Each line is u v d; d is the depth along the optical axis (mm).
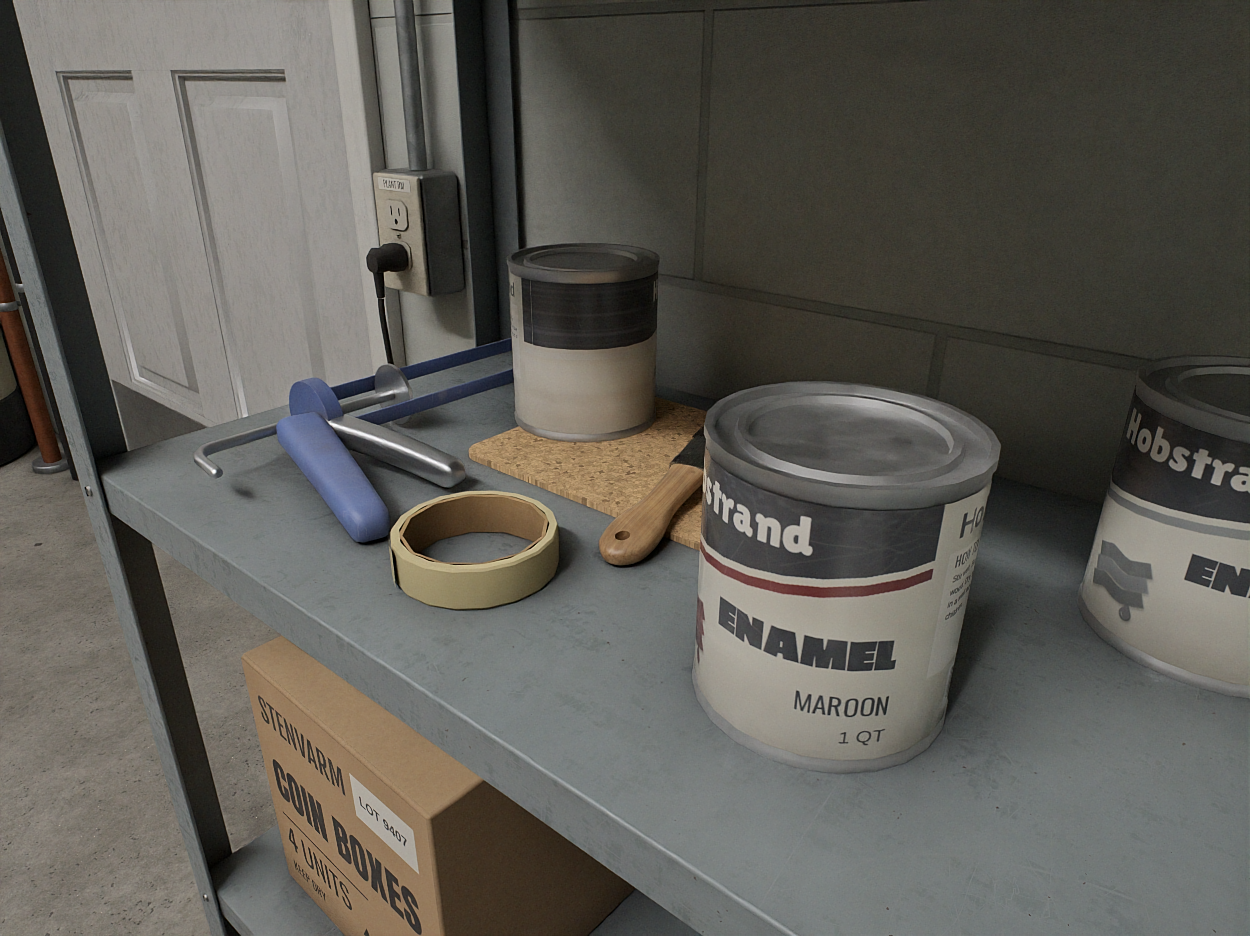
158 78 1158
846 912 274
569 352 588
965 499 292
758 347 679
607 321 581
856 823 307
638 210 711
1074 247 512
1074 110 490
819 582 297
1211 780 326
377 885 608
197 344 1347
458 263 866
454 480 540
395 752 560
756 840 300
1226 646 365
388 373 634
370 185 899
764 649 320
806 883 284
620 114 692
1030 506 535
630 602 436
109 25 1199
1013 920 272
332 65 908
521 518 490
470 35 738
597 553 481
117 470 578
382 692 399
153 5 1105
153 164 1248
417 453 548
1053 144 502
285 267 1106
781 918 272
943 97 532
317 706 601
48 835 940
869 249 594
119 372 1606
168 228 1283
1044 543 493
